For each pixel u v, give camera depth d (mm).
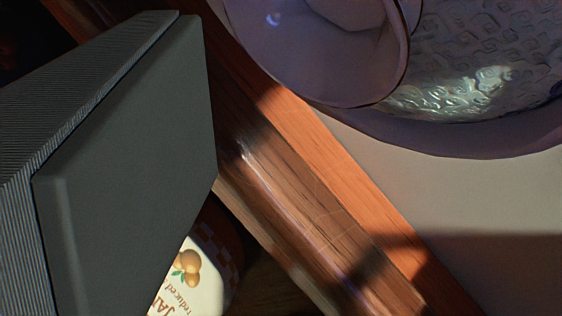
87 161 53
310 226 289
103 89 61
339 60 161
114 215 58
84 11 269
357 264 295
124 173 60
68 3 270
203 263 342
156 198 66
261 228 301
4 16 327
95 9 267
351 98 158
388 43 149
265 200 285
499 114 174
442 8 150
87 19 271
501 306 335
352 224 298
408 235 329
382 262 301
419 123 197
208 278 344
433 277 331
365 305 296
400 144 199
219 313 356
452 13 150
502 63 157
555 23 149
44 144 52
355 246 296
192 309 338
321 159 315
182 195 73
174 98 71
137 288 62
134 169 62
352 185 320
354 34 162
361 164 325
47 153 53
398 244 326
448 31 153
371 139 313
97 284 55
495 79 161
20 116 57
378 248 302
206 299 344
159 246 67
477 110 172
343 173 319
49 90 61
